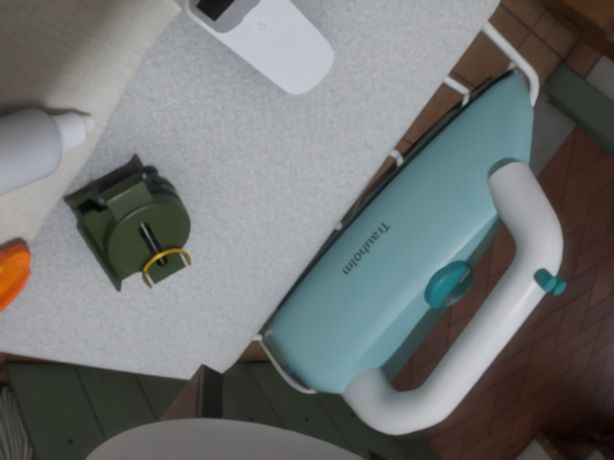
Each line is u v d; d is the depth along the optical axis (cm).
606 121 191.8
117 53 39.8
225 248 52.8
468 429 322.1
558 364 330.5
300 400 209.6
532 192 54.0
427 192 57.1
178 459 10.2
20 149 35.8
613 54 170.0
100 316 50.7
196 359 58.3
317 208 55.0
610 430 447.4
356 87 50.0
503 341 53.8
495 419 330.8
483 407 315.5
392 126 53.8
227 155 48.1
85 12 37.4
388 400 57.7
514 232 54.0
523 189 54.1
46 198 42.8
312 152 51.5
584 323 318.3
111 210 42.6
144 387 185.0
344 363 58.5
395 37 49.1
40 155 36.7
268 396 204.8
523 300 52.6
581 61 201.2
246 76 45.2
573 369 344.5
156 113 43.5
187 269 52.2
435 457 229.7
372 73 50.0
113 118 42.3
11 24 35.6
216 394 13.6
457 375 54.4
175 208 44.5
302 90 45.3
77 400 170.2
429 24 49.8
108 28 38.6
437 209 56.6
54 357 50.9
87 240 42.5
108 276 45.2
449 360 54.9
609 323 334.7
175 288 52.7
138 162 43.5
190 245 51.0
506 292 53.0
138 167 43.3
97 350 52.4
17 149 35.6
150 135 44.2
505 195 54.6
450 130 58.0
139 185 42.6
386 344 59.2
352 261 58.4
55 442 156.4
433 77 53.0
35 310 47.4
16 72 37.3
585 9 152.1
